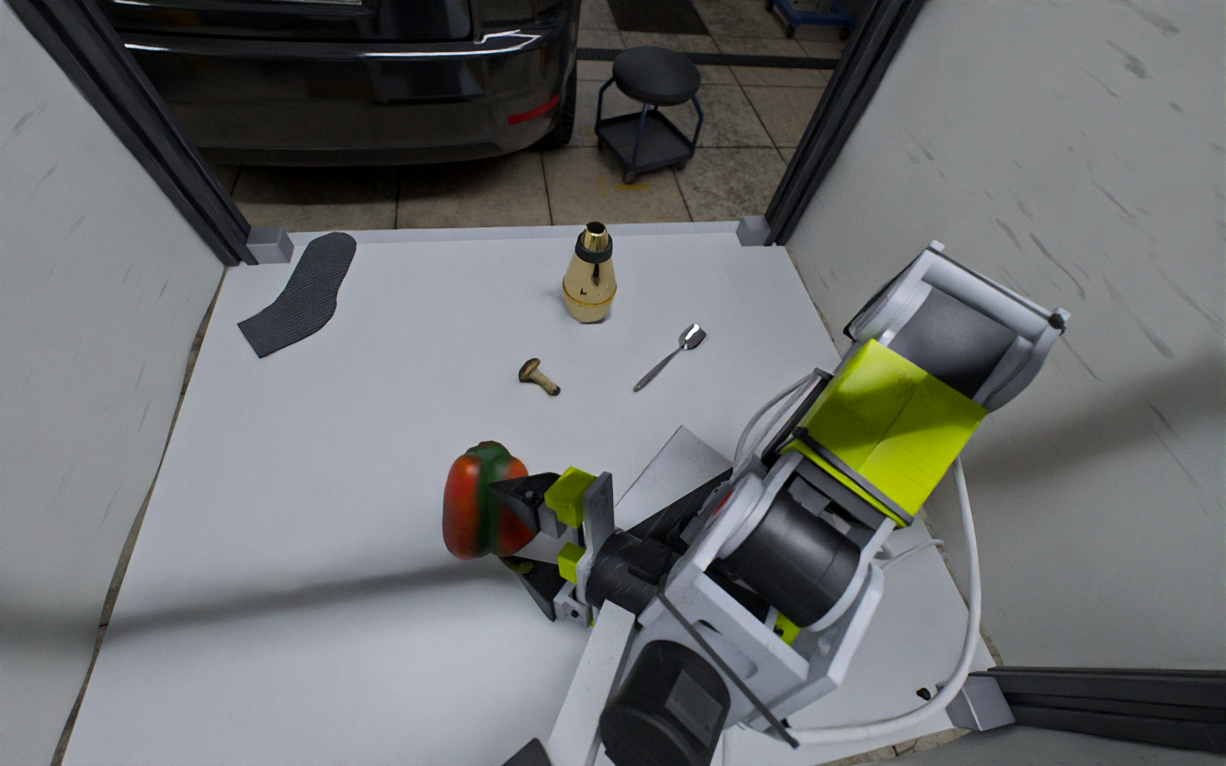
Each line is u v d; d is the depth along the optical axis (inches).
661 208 77.69
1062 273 15.54
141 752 14.64
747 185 83.77
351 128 51.30
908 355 9.80
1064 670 15.84
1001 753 15.17
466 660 16.86
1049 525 16.62
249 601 17.06
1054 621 16.77
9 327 14.11
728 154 88.26
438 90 49.73
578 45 104.22
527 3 48.11
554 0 50.98
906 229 21.54
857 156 24.20
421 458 20.58
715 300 27.57
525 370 22.08
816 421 9.64
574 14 56.71
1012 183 16.69
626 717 8.55
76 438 15.83
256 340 22.54
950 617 19.56
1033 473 17.04
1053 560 16.47
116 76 16.92
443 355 23.48
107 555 16.85
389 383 22.33
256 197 68.59
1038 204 16.08
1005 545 18.22
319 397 21.55
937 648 18.86
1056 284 15.75
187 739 14.92
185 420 20.29
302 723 15.44
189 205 21.57
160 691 15.46
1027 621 17.70
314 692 15.90
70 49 16.18
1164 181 12.91
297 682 15.99
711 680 9.20
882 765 16.10
